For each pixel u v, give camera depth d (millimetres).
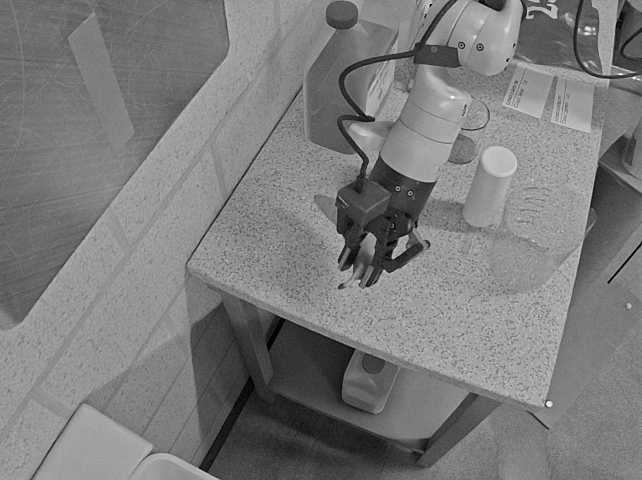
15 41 272
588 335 1573
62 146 329
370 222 714
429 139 653
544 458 1336
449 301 817
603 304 1642
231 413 1346
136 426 842
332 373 1338
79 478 585
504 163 801
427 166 659
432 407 1277
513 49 627
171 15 401
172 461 613
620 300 1648
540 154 1008
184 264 856
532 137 1035
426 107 648
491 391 723
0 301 304
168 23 401
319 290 828
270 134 1041
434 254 872
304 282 836
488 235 895
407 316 801
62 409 623
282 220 910
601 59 1181
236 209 921
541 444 1364
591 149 1015
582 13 1244
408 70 1147
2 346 497
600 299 1654
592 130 1047
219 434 1302
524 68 1156
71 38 311
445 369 744
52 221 336
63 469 590
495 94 1107
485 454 1353
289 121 1051
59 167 331
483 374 738
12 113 283
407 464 1339
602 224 1177
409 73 1141
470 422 913
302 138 1025
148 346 811
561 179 970
